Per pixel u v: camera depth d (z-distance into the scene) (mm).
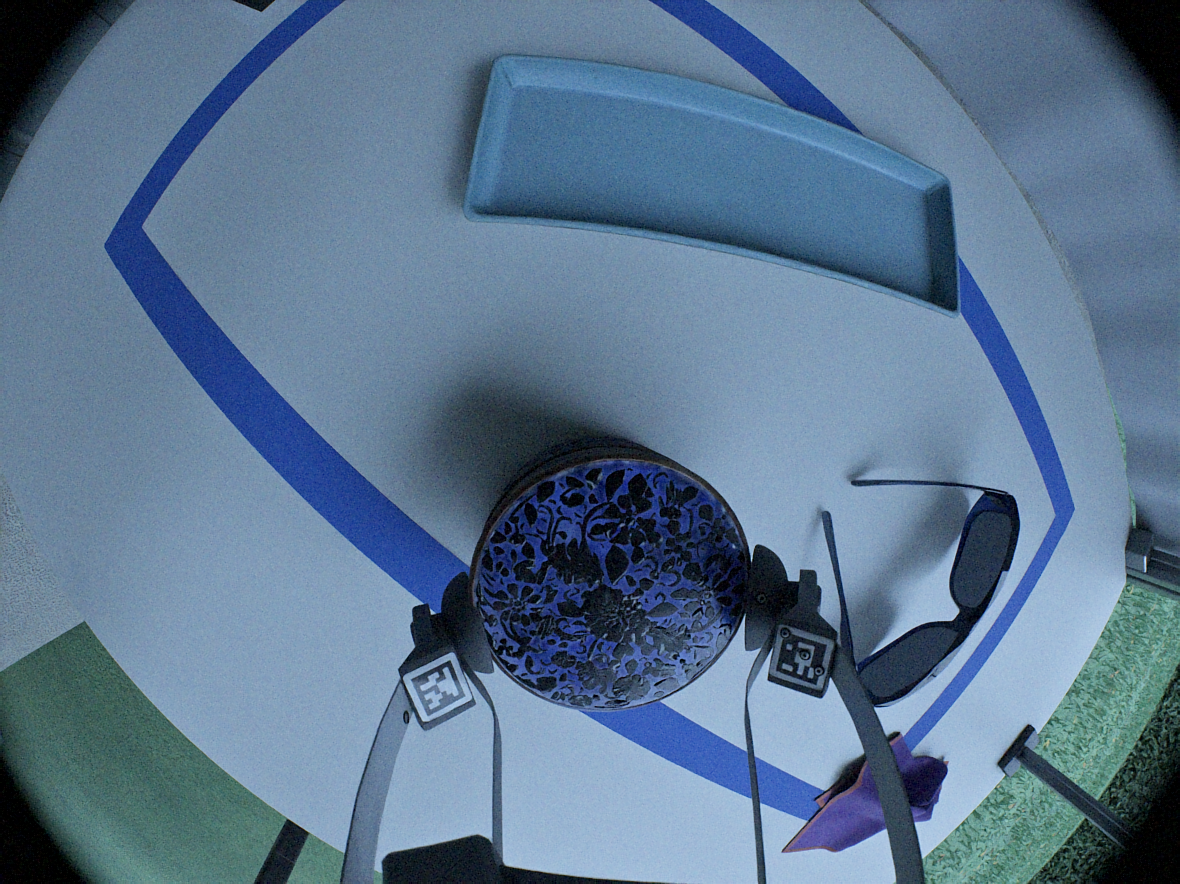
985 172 204
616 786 222
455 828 217
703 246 173
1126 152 102
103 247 153
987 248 209
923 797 221
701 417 201
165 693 188
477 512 196
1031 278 216
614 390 196
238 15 141
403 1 159
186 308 168
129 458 172
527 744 213
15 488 155
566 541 141
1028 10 90
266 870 310
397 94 168
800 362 203
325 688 198
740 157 184
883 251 196
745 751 228
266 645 193
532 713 211
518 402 193
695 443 203
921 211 196
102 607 177
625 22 174
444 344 187
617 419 198
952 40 161
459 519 196
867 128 193
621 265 190
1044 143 161
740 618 150
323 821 209
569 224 166
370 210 176
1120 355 210
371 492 190
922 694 243
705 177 184
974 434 221
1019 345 220
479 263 184
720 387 201
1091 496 250
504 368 191
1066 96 115
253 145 162
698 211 186
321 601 193
